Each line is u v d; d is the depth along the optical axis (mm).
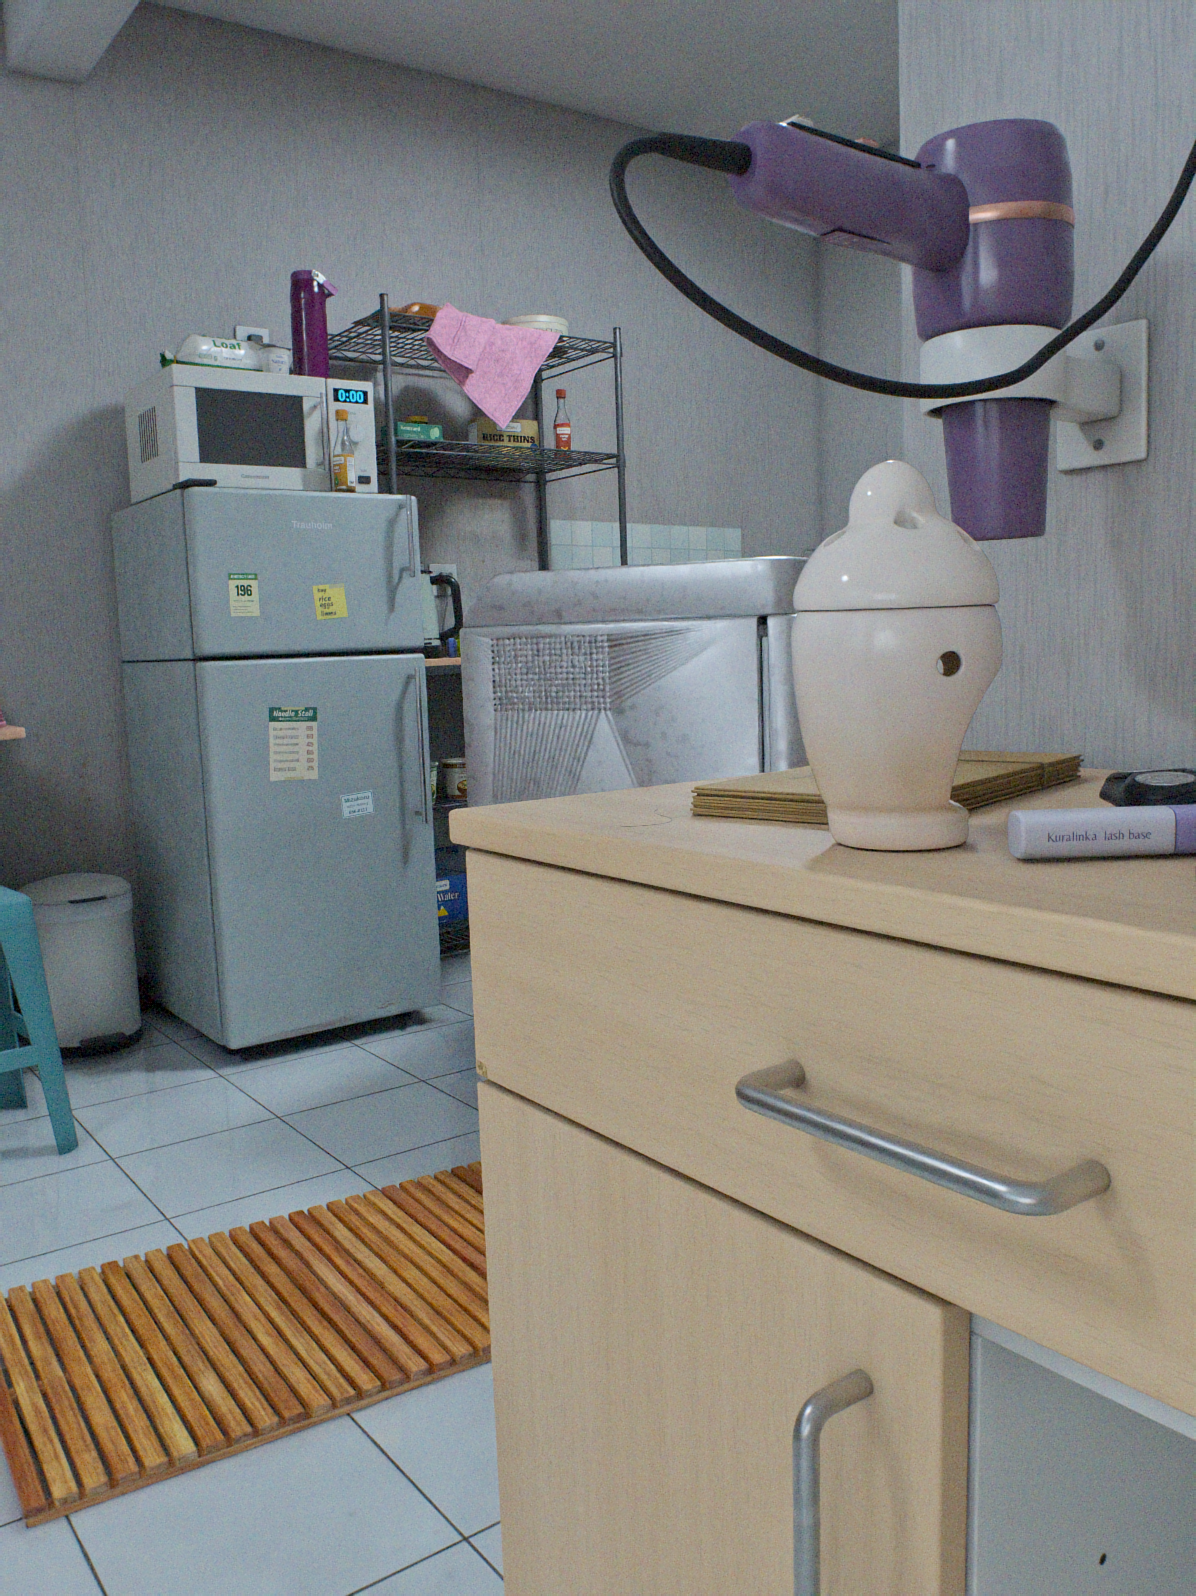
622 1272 592
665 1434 578
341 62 3171
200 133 2981
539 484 3596
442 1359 1479
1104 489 759
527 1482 689
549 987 617
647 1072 560
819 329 4224
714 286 3948
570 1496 653
